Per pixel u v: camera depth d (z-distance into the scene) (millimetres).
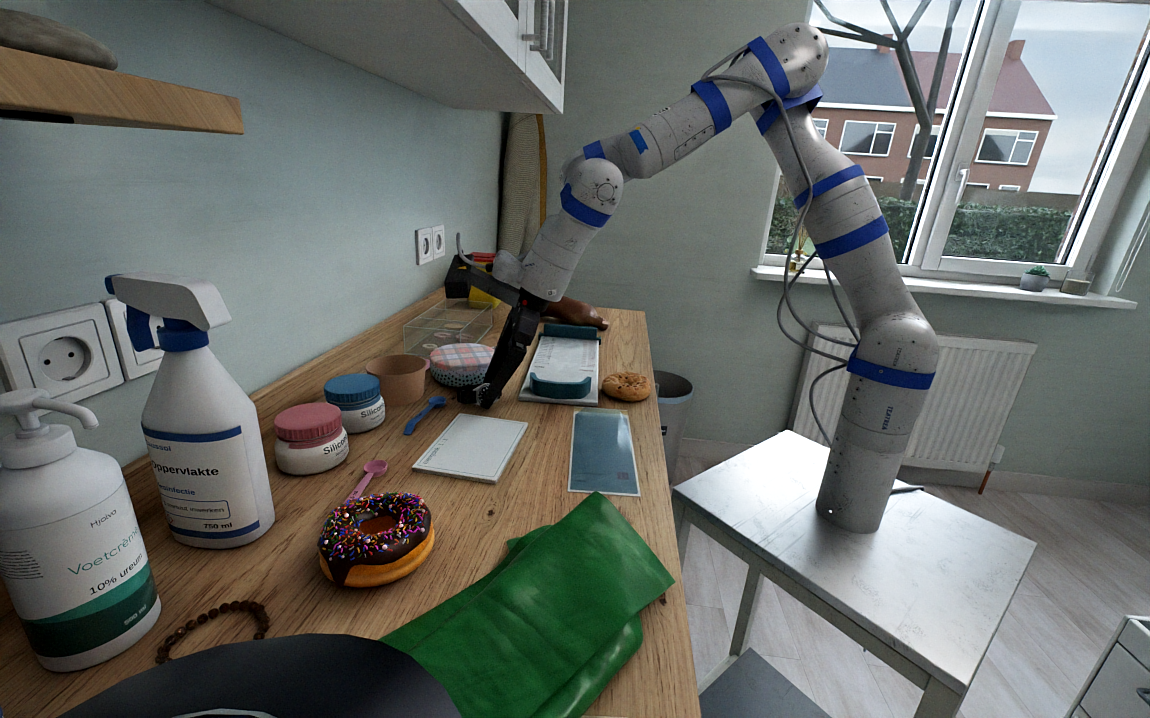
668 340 2173
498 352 790
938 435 2093
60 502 308
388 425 699
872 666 1357
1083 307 1957
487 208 1702
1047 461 2188
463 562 463
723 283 2065
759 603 1539
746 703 989
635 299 2125
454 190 1358
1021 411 2123
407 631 385
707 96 621
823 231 658
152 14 475
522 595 397
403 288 1091
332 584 429
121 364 470
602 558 432
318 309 785
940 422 2078
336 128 788
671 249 2039
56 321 410
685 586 1585
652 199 1981
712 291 2081
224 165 576
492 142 1688
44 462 309
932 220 2001
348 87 811
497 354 791
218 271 582
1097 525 2041
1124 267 1894
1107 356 2011
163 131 497
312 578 434
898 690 1295
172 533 465
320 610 403
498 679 338
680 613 424
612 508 482
